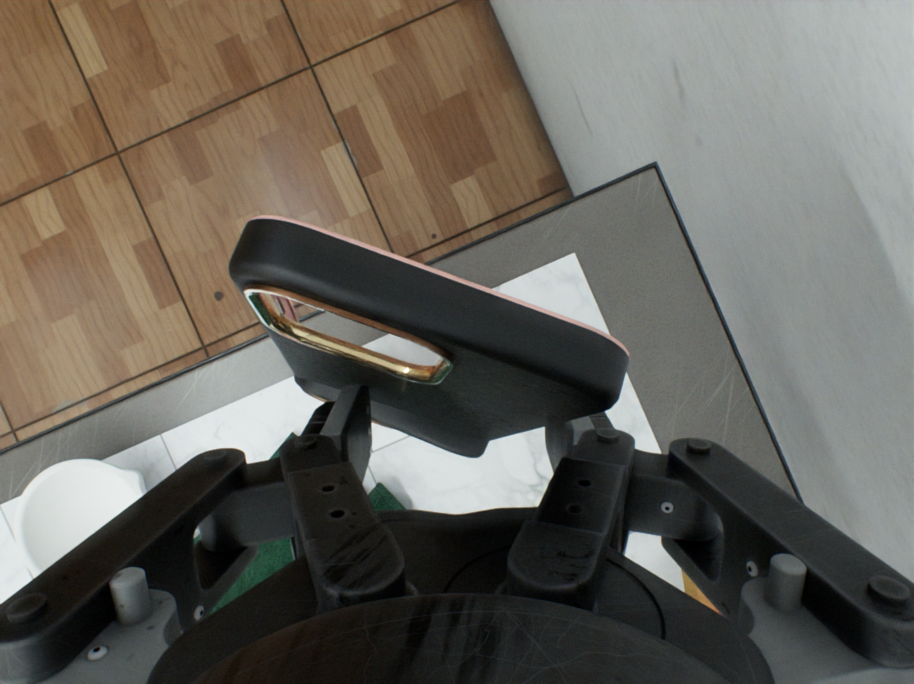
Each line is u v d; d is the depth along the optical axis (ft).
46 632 0.282
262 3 4.292
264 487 0.436
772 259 2.169
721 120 2.108
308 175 4.315
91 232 4.330
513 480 1.217
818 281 1.962
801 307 2.120
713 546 0.435
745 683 0.251
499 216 4.322
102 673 0.289
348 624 0.169
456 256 1.213
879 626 0.278
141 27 4.299
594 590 0.286
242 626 0.286
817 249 1.897
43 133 4.318
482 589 0.307
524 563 0.281
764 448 1.218
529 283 1.209
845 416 2.143
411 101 4.301
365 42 4.301
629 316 1.214
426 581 0.313
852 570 0.309
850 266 1.781
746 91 1.905
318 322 1.217
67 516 1.184
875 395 1.926
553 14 3.210
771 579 0.319
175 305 4.339
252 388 1.220
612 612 0.289
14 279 4.340
